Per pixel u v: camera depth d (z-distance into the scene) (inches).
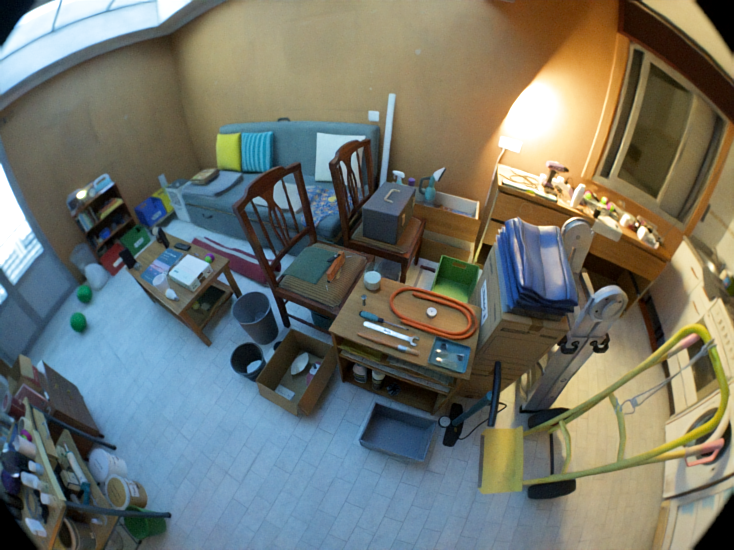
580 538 20.58
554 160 58.00
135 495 25.09
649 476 23.10
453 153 72.03
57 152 43.87
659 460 9.68
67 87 34.10
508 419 45.44
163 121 90.20
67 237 60.82
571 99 43.77
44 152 37.50
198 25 60.63
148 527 19.72
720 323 20.89
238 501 33.46
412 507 34.53
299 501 35.21
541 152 58.62
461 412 47.37
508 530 27.83
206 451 39.97
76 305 64.11
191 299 48.68
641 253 44.47
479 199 78.62
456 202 78.18
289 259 81.25
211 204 80.24
